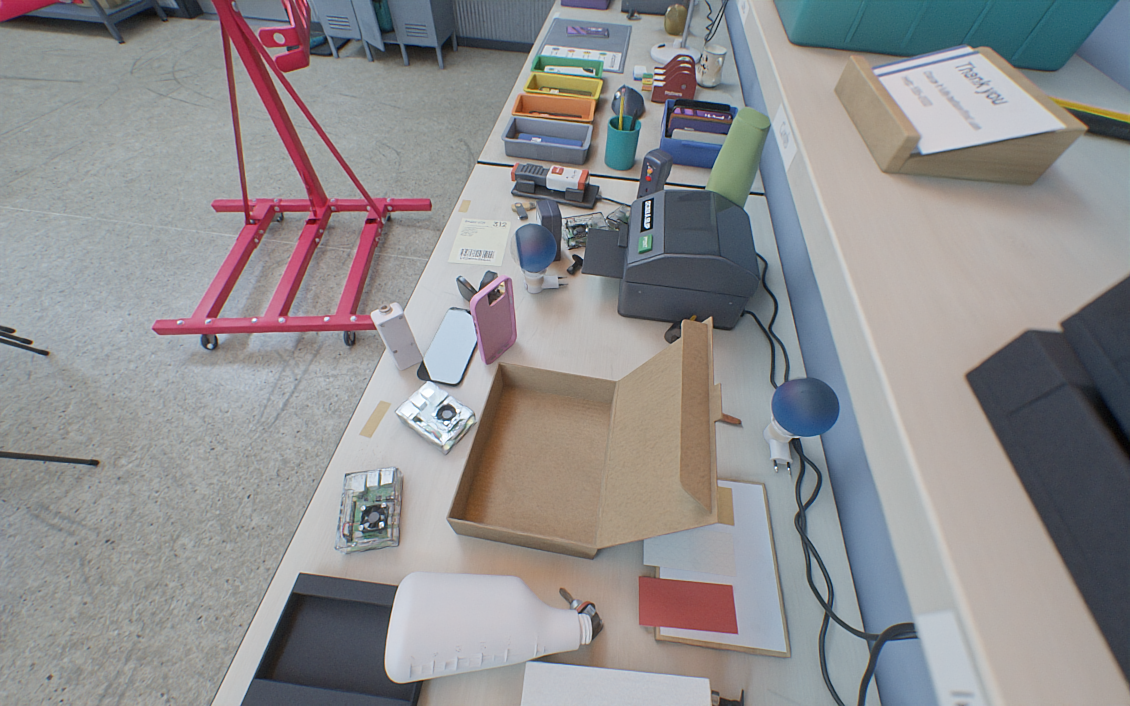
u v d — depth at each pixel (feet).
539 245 2.299
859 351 0.540
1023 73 1.045
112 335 5.922
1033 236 0.661
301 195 7.932
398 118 9.739
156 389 5.463
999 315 0.558
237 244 6.468
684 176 3.462
